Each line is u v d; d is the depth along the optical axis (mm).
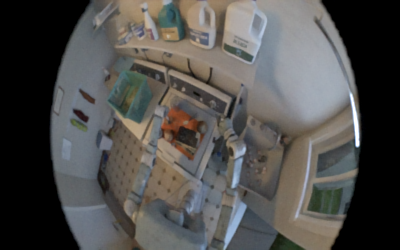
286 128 817
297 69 366
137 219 361
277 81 545
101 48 795
